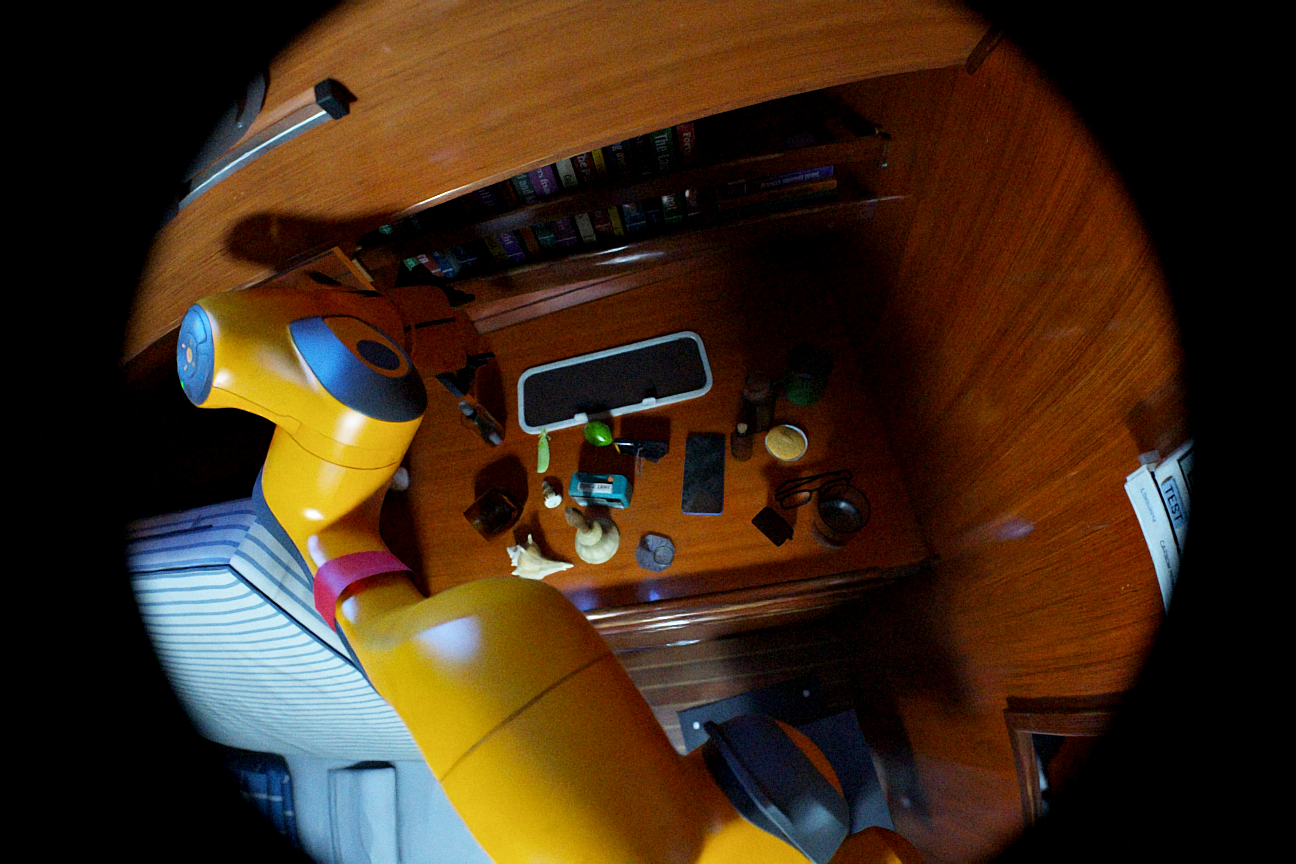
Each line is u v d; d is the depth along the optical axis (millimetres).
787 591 701
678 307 1037
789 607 886
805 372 897
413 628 228
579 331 1054
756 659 1460
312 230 376
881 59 372
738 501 814
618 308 1066
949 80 432
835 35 329
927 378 641
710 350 970
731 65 342
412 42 234
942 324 574
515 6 234
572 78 310
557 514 860
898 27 328
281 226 352
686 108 384
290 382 287
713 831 220
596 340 1034
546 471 905
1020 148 364
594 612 731
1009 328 445
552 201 641
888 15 311
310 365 294
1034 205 369
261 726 750
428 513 906
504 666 207
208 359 265
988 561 551
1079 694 389
